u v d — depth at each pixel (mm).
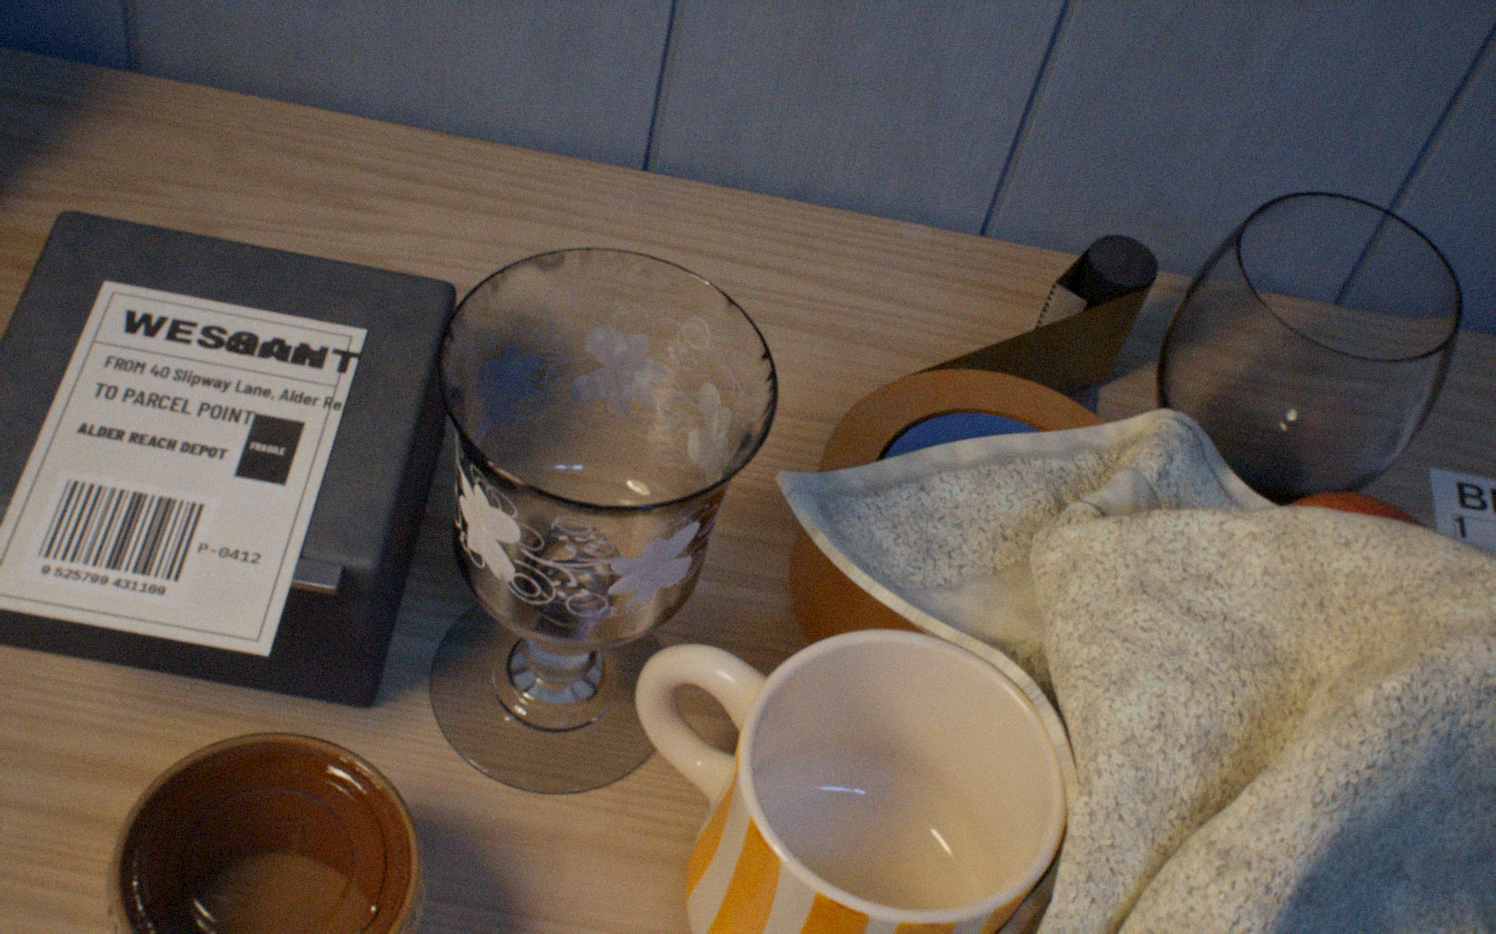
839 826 599
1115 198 764
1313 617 540
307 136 755
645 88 747
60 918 558
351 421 583
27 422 565
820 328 736
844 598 614
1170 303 772
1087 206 768
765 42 725
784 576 666
